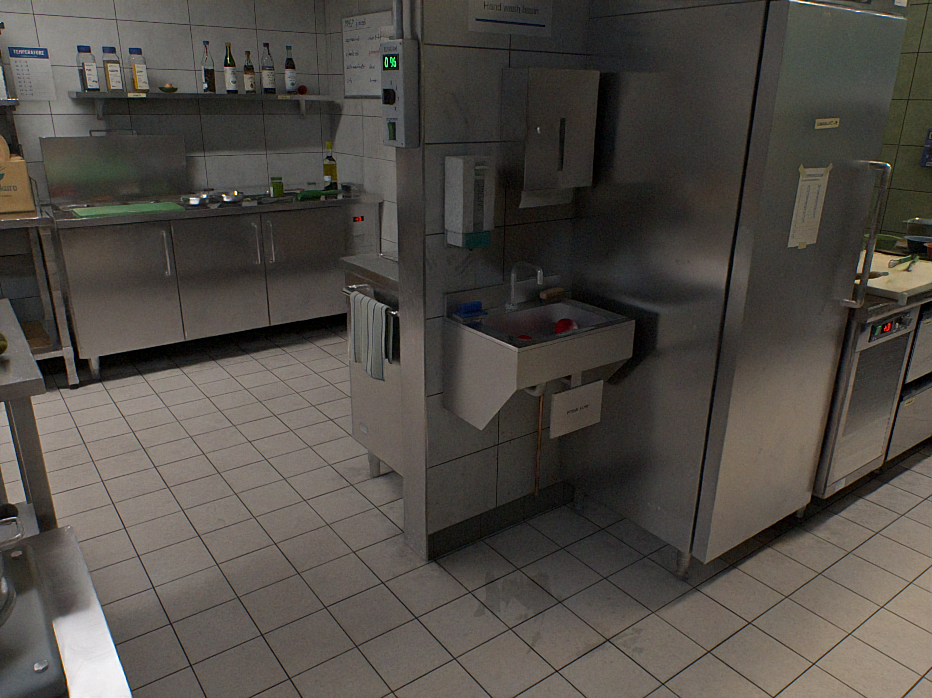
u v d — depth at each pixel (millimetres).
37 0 3699
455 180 1937
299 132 4727
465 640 2028
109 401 3556
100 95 3781
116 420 3352
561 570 2335
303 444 3149
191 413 3437
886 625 2111
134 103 4098
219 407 3507
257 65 4447
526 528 2560
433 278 2061
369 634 2044
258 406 3525
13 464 2944
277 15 4435
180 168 4259
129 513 2614
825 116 1861
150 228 3681
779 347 2058
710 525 2117
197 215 3800
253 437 3206
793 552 2447
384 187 4419
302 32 4558
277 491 2773
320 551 2413
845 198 2046
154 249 3722
